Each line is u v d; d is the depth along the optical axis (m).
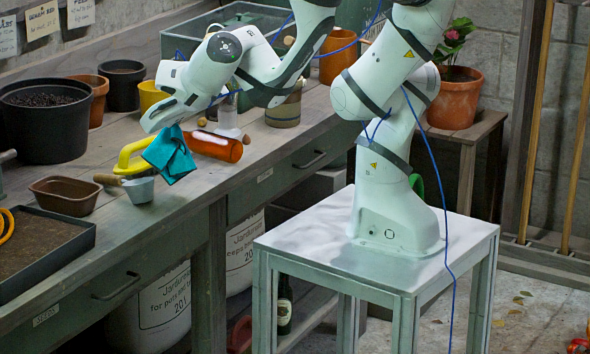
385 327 3.848
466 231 2.628
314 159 3.148
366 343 3.754
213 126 3.097
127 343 3.216
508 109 4.407
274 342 2.668
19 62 2.981
